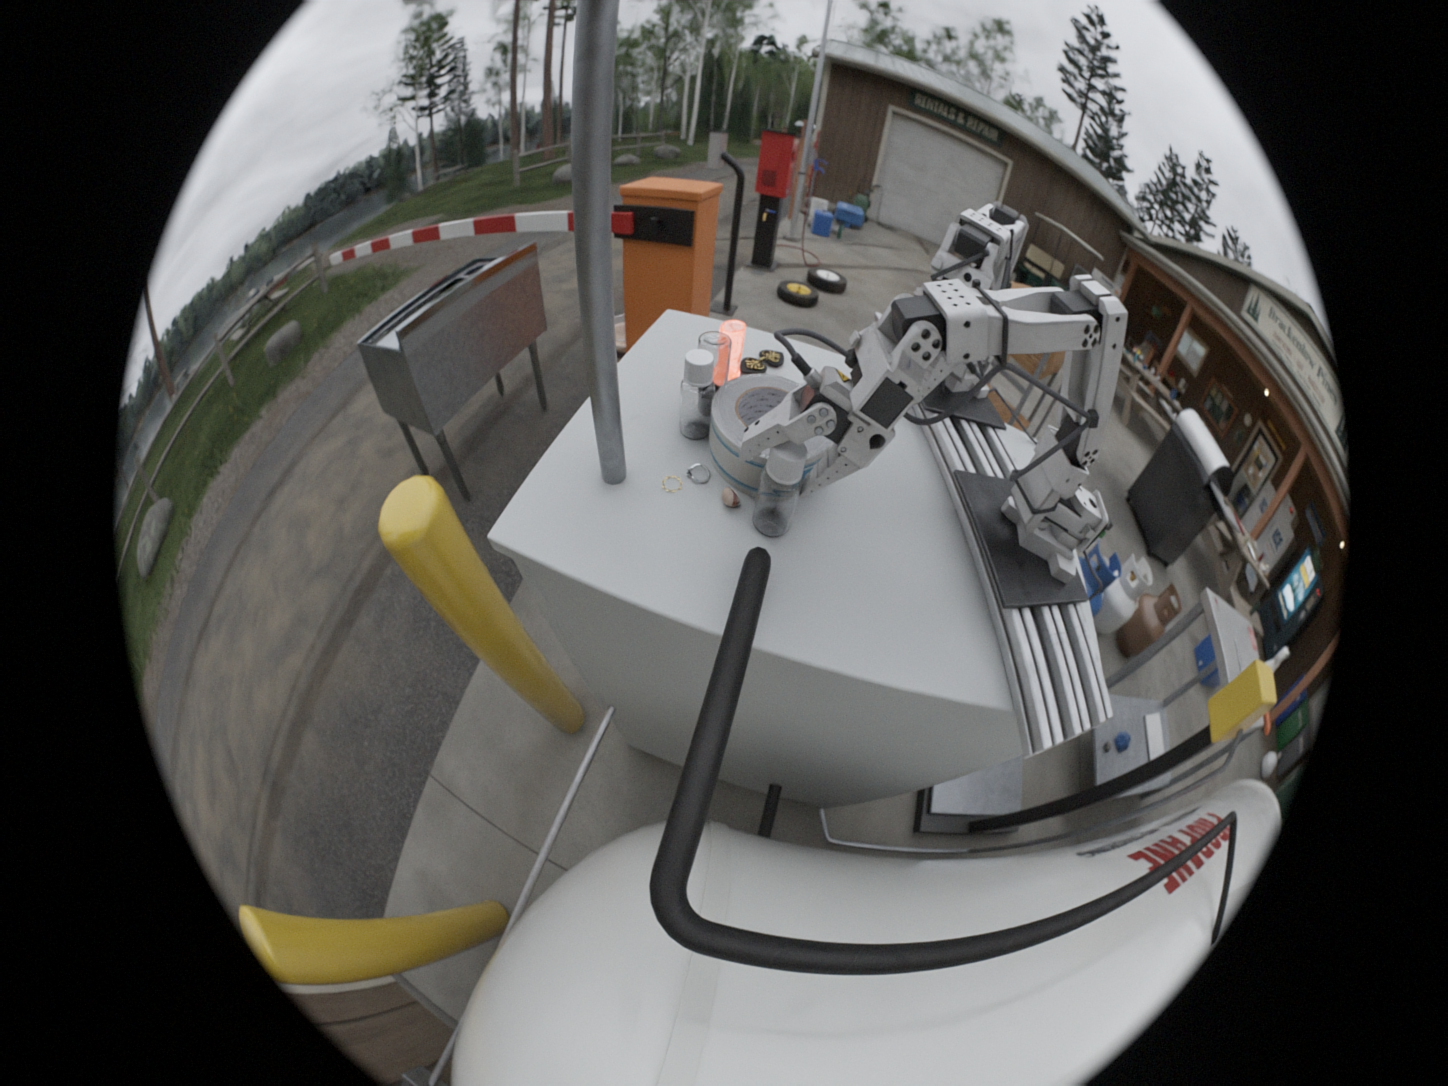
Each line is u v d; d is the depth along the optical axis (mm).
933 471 444
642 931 221
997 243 265
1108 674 1304
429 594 432
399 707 957
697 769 200
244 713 556
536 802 914
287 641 889
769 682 364
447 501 431
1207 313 2353
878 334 241
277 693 733
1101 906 106
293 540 1181
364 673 977
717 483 388
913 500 409
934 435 468
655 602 305
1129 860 228
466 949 414
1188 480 1476
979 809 930
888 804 1023
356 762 770
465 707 1035
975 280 210
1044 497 284
